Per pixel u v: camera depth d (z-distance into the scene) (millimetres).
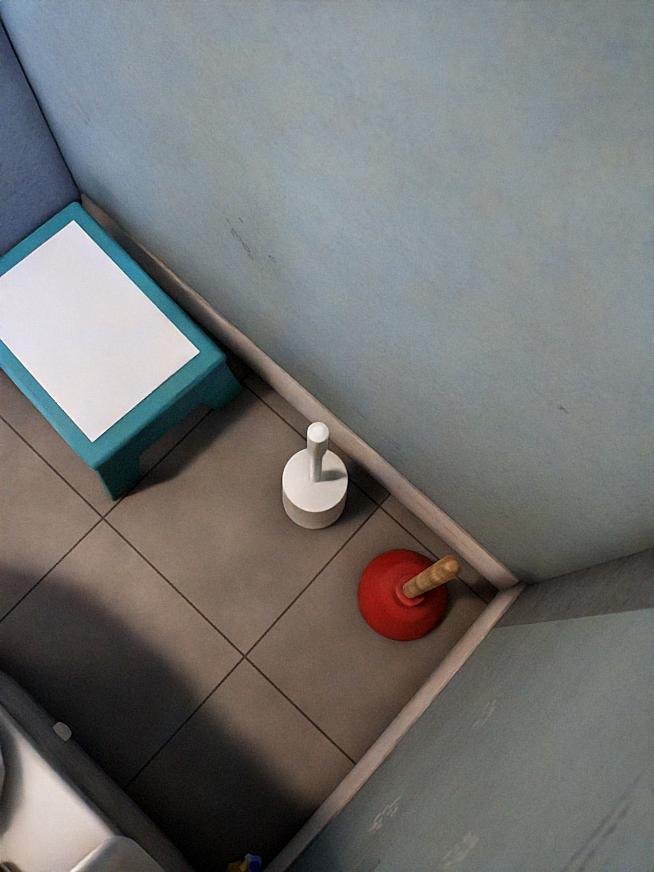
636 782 392
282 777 1109
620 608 650
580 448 660
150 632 1158
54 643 1149
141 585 1177
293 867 982
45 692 1129
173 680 1140
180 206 949
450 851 550
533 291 532
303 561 1195
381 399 948
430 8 399
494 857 474
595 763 457
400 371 830
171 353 1078
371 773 1032
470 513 1041
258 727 1127
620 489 663
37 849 704
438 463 976
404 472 1126
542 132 411
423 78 447
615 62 341
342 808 1018
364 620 1174
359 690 1146
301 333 981
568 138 401
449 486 1017
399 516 1220
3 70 958
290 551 1199
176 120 756
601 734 483
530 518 884
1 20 898
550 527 858
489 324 612
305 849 1002
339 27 466
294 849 1018
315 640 1163
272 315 1013
